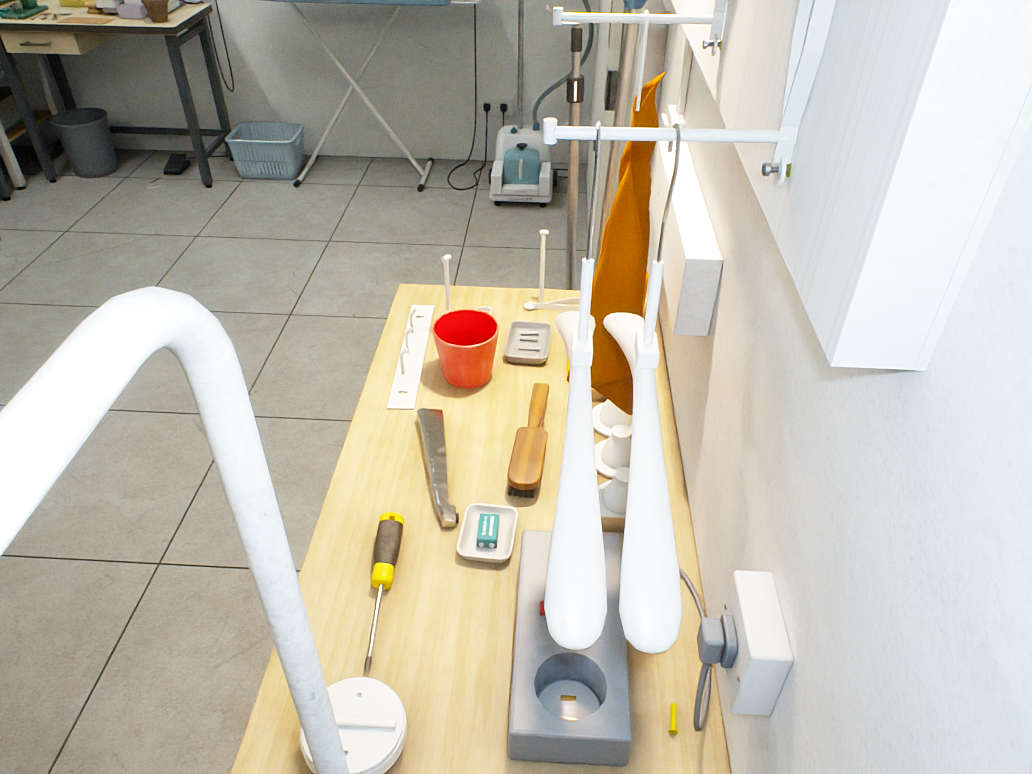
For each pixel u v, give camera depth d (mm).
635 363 602
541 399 1170
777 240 522
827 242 426
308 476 2277
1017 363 331
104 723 1681
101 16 3468
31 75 4010
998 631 336
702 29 836
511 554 982
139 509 2169
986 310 356
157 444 2379
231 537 2093
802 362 611
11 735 1658
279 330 2872
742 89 640
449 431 1165
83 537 2087
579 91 1448
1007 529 333
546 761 769
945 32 309
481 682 843
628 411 999
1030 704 312
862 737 470
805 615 579
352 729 757
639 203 840
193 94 4024
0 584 1964
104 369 200
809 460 585
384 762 738
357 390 2597
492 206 3718
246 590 1958
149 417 2478
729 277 875
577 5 3656
